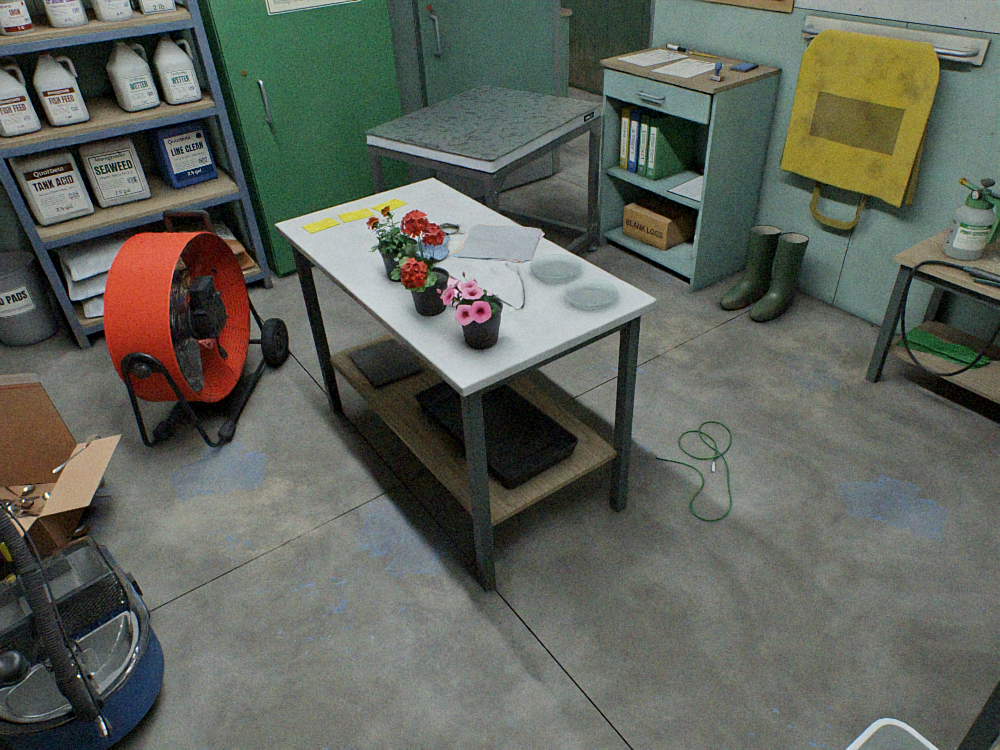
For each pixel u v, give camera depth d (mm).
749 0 3202
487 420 2467
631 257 3936
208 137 3760
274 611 2200
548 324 1907
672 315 3442
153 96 3205
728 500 2475
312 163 3721
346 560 2344
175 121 3221
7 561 1970
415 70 4296
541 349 1815
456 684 1981
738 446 2690
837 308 3422
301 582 2282
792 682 1943
